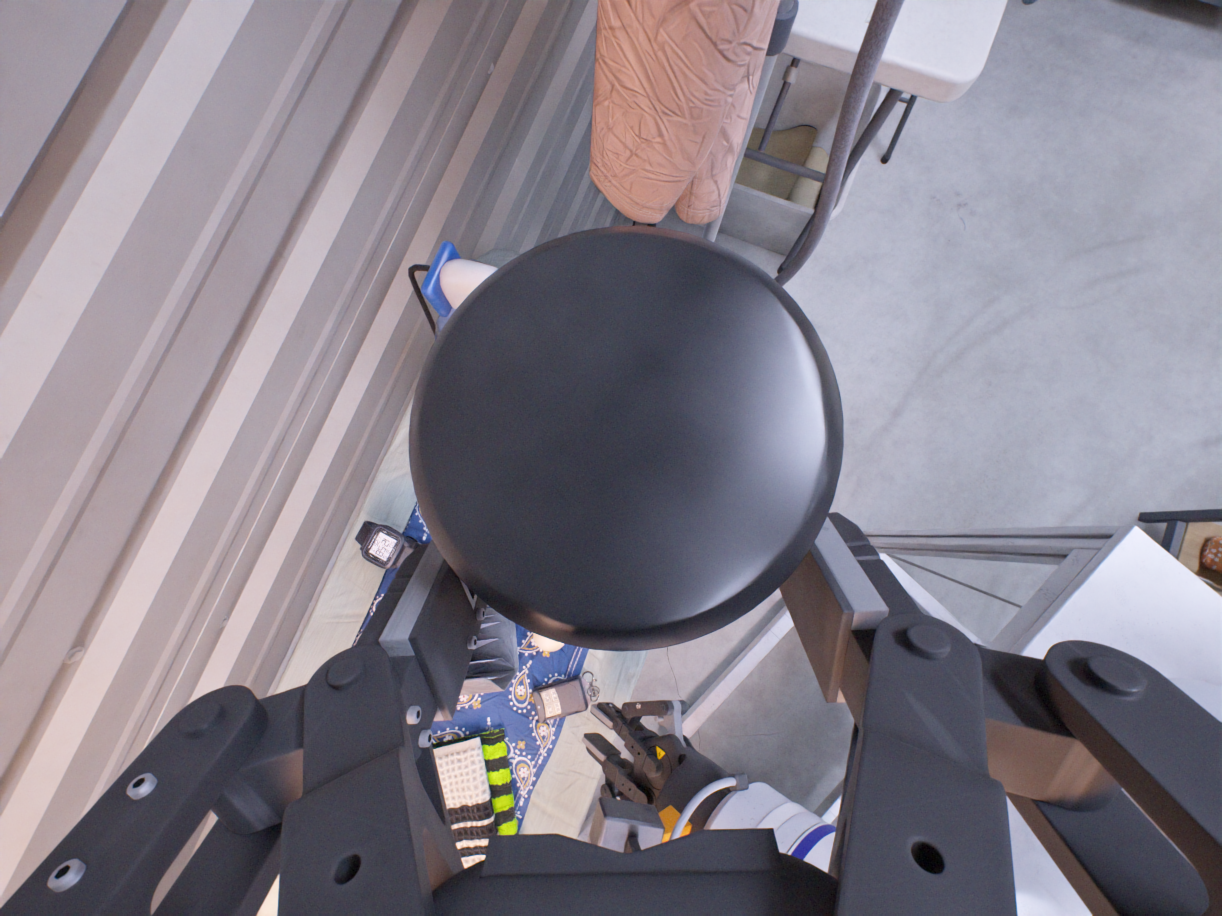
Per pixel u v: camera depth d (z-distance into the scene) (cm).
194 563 46.3
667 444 6.7
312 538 62.8
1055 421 141.4
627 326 7.1
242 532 50.6
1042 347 144.3
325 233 46.9
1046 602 61.6
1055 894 55.1
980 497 139.4
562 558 6.7
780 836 30.3
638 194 48.5
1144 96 153.3
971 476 140.2
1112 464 139.3
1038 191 150.5
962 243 149.2
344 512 67.6
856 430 143.0
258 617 58.5
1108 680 5.8
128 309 32.9
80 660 41.3
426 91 51.7
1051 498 138.7
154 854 5.6
